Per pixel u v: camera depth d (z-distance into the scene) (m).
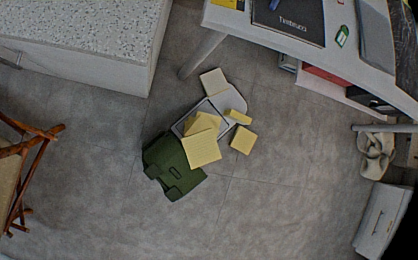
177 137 1.139
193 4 1.189
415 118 0.374
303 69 0.857
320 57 0.364
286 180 1.138
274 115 1.157
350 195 1.126
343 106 1.159
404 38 0.368
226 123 1.139
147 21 0.306
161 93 1.164
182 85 1.166
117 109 1.160
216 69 1.136
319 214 1.123
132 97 1.163
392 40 0.349
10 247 1.115
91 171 1.144
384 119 0.855
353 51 0.365
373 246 0.831
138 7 0.307
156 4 0.307
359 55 0.362
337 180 1.134
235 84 1.166
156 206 1.134
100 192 1.138
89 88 1.166
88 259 1.115
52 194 1.136
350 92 0.827
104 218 1.130
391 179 1.126
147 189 1.139
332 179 1.135
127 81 0.664
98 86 1.050
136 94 0.988
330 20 0.369
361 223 1.102
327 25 0.368
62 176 1.142
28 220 1.127
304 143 1.149
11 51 0.593
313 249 1.108
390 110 0.723
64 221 1.128
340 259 1.096
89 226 1.127
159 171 0.782
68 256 1.116
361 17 0.351
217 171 1.143
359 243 0.980
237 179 1.140
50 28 0.305
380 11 0.373
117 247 1.121
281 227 1.122
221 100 1.147
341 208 1.122
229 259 1.113
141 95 0.978
